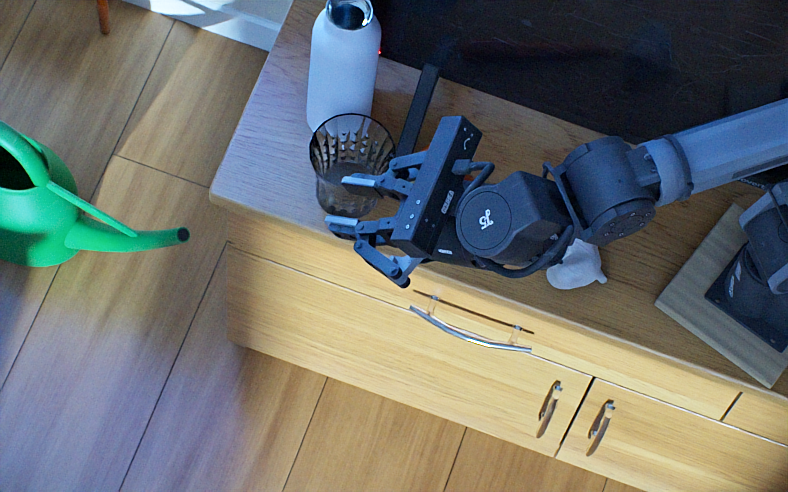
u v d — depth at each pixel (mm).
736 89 1886
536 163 2094
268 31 2672
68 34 2707
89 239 2483
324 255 2124
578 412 2273
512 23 1920
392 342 2278
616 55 1906
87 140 2642
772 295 1963
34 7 2720
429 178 1626
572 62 1945
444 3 1930
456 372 2291
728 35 1810
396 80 2123
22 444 2459
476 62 2008
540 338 2120
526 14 1897
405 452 2494
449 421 2516
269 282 2246
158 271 2571
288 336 2377
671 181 1595
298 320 2319
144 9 2733
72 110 2659
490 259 1633
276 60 2121
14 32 2701
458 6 1926
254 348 2454
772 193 1883
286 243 2131
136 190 2617
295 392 2516
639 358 2077
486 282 2032
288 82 2111
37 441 2462
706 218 2083
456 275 2033
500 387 2285
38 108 2656
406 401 2434
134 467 2458
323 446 2489
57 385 2495
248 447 2481
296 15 2147
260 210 2047
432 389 2367
